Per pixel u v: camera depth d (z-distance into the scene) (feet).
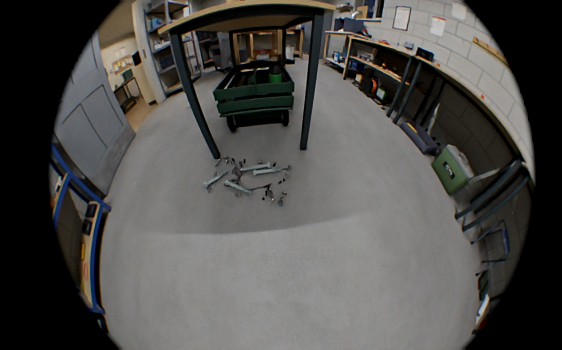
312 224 1.956
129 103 5.519
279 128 3.246
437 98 2.913
